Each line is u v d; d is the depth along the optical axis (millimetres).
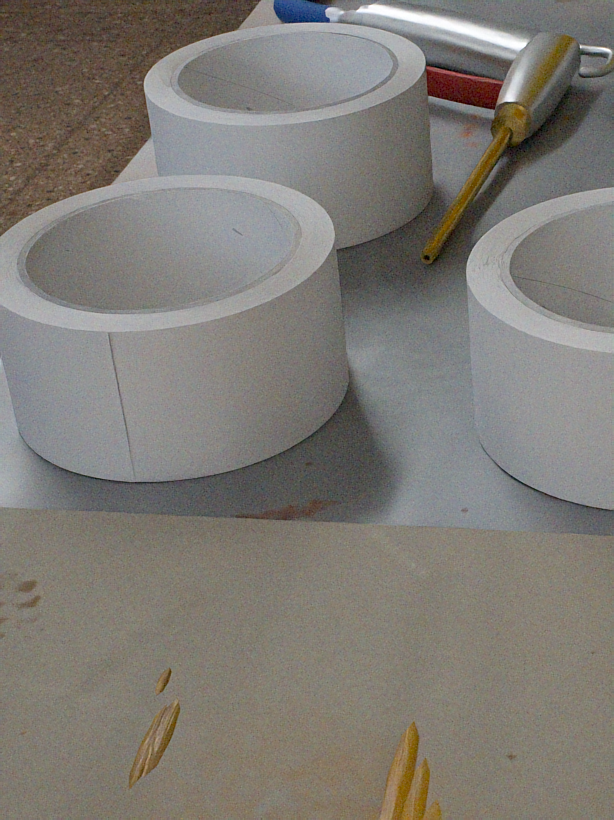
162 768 368
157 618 412
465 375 507
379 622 405
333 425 487
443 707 378
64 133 3078
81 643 406
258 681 390
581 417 431
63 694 391
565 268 494
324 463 471
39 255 494
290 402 472
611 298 506
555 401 433
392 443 477
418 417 488
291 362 467
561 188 617
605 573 416
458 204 593
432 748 368
